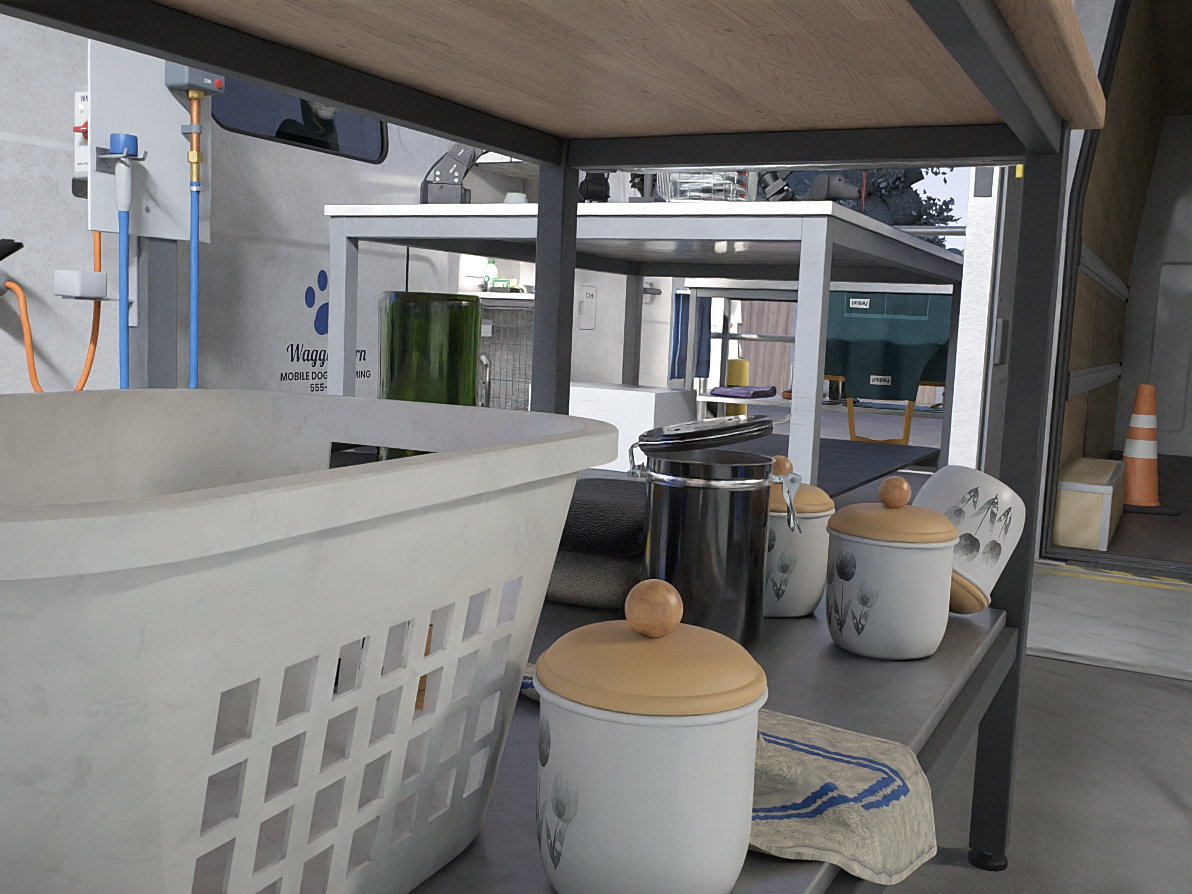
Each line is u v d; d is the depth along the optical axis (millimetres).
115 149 2381
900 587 1020
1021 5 796
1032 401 1227
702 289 4877
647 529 1074
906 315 4411
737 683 555
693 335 4907
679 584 1045
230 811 659
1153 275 6396
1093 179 3719
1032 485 1234
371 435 771
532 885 597
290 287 3349
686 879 549
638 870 545
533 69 1071
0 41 2632
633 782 540
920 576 1020
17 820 354
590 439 600
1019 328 1228
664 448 1037
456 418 746
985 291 2303
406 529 487
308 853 481
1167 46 4857
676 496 1040
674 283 5324
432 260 3945
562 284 1484
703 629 613
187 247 2985
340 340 2719
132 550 328
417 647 521
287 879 471
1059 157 1197
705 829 550
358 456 993
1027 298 1222
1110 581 2896
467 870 610
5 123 2638
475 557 551
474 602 728
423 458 474
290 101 3485
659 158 1410
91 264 2864
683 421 2897
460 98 1230
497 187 6006
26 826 356
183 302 2990
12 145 2646
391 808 538
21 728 344
